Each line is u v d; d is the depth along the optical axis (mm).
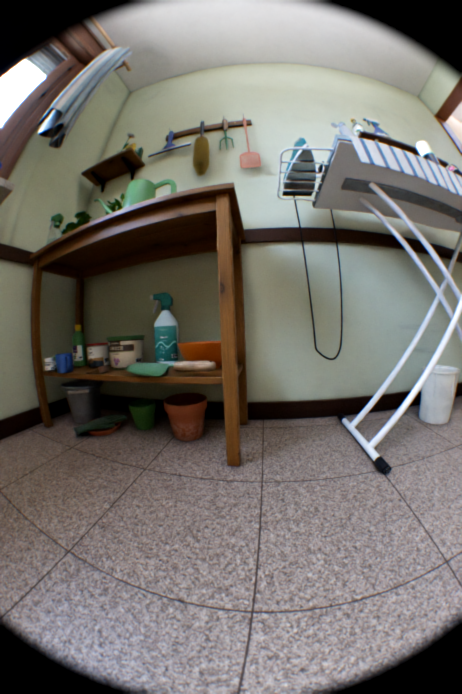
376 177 418
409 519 204
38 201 552
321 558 197
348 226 705
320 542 231
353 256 714
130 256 800
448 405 464
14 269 527
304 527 274
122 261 808
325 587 141
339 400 754
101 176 803
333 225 683
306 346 774
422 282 661
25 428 564
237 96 697
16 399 551
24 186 440
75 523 240
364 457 452
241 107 706
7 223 429
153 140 804
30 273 617
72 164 666
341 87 554
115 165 752
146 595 136
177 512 331
